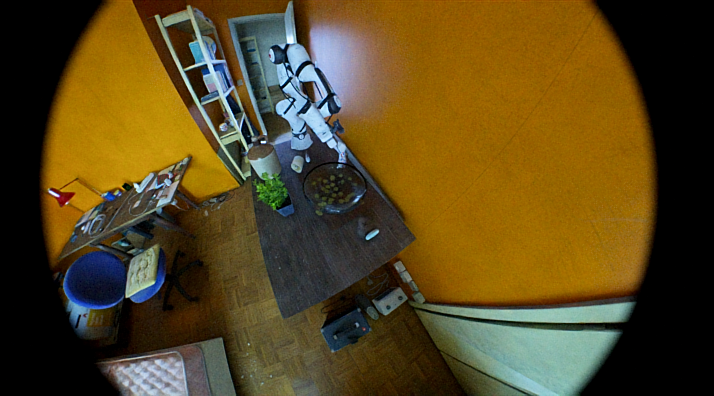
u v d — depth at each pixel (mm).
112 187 599
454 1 169
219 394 286
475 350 364
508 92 188
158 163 880
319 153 1019
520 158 212
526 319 195
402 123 547
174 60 544
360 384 571
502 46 152
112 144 472
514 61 148
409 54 368
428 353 693
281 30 2174
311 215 693
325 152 1029
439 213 516
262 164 721
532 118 164
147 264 536
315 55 1127
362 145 947
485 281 352
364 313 938
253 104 2066
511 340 221
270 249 565
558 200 150
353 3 431
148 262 547
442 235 526
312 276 510
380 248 599
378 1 332
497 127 241
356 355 720
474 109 277
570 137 110
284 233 621
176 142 909
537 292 187
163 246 1025
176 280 765
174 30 521
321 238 619
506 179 256
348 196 759
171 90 635
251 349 660
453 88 303
